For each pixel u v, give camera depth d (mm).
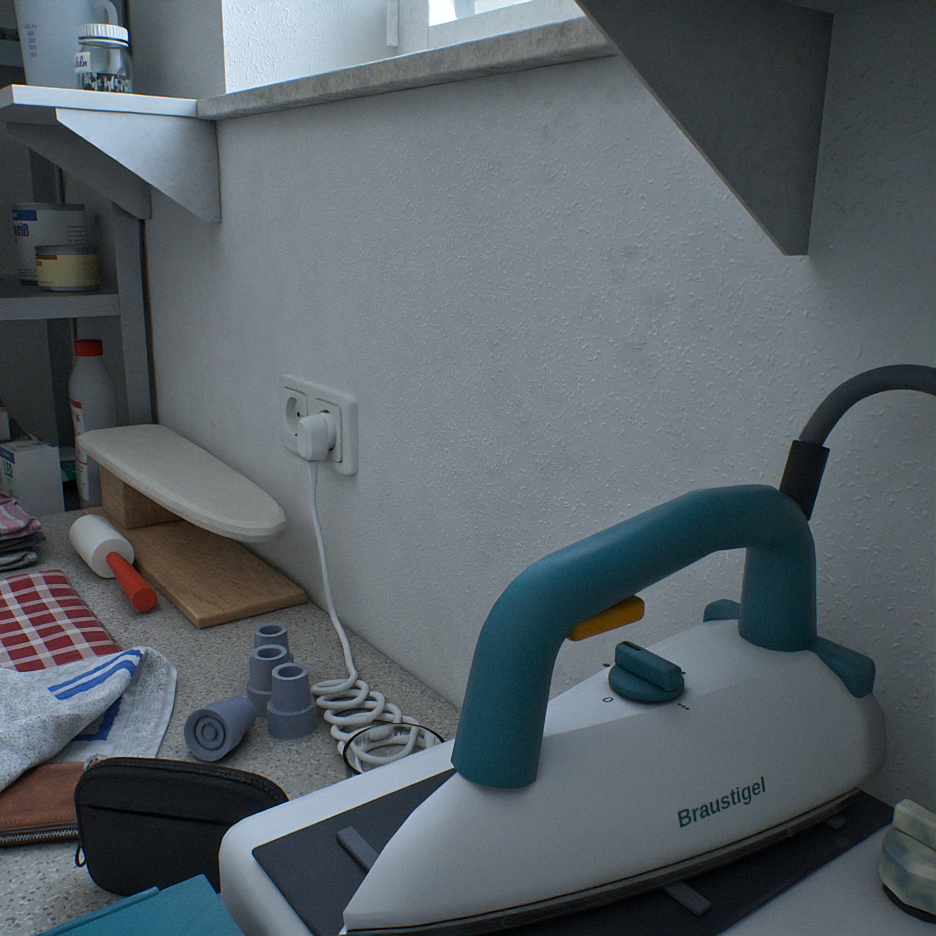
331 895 363
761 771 385
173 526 1192
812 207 467
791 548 422
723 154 421
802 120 448
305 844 392
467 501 753
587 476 633
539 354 656
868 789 492
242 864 393
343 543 941
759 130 431
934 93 414
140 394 1332
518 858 342
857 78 442
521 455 688
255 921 378
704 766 375
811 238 473
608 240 587
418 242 757
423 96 723
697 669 418
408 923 332
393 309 802
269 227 975
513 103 640
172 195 1032
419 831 336
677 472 568
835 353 471
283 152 925
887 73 430
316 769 706
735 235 509
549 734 364
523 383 674
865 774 419
